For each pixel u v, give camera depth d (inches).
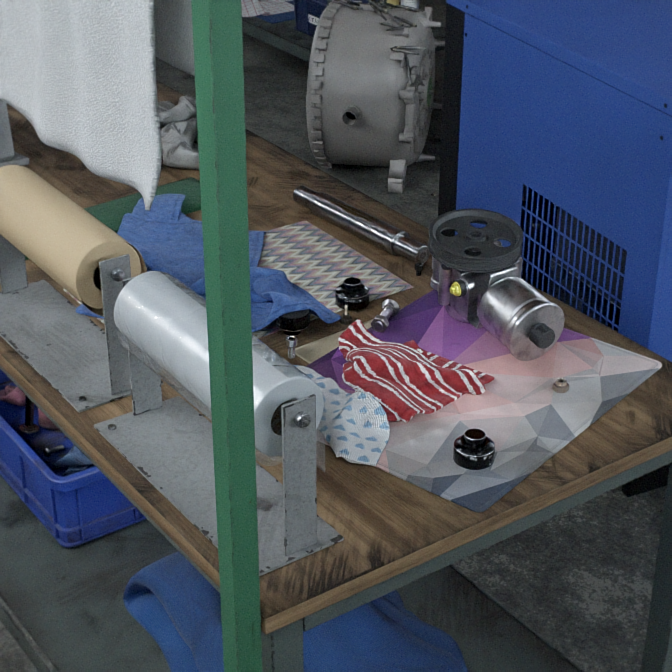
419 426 69.68
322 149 175.95
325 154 177.10
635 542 113.60
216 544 61.19
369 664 88.74
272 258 86.62
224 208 47.83
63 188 96.38
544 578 109.55
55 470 107.25
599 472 66.72
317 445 68.35
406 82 169.41
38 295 81.94
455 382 71.63
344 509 63.74
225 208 47.86
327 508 63.80
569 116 115.07
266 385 57.51
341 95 170.57
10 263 81.50
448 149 135.02
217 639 84.71
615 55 112.07
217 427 52.67
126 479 65.81
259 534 61.82
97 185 96.85
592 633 103.93
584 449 68.08
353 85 170.04
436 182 179.58
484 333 78.10
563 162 117.31
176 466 66.46
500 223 78.42
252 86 212.40
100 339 77.31
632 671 100.37
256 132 195.25
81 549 99.47
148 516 66.95
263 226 90.91
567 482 65.64
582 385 73.18
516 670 88.66
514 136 123.53
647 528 115.25
